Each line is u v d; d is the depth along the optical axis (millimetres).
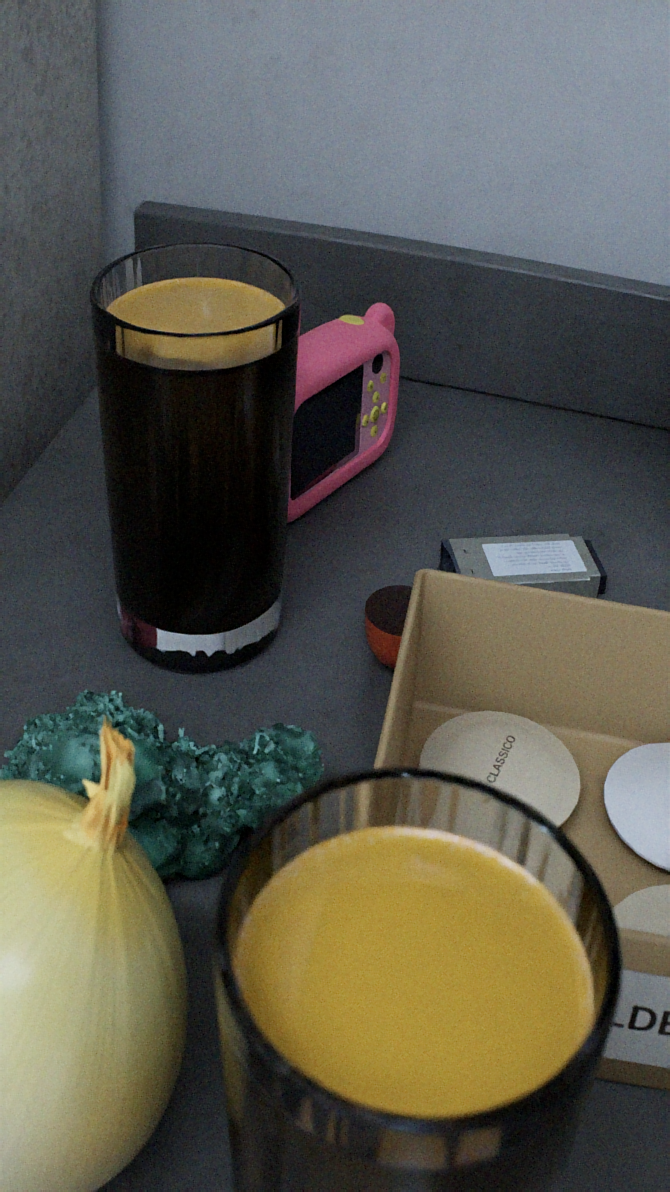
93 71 603
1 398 566
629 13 558
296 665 457
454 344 615
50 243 590
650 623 404
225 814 366
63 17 558
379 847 244
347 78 609
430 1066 206
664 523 543
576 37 570
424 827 246
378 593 457
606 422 611
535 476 567
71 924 256
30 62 535
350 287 615
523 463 575
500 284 594
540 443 590
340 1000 216
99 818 264
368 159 627
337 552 513
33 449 610
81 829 265
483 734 412
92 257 644
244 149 641
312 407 507
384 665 460
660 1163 310
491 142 606
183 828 365
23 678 444
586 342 596
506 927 230
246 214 624
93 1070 254
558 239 622
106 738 265
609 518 544
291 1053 207
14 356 572
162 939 275
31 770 357
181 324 417
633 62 569
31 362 592
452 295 603
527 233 624
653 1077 324
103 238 686
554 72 581
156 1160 306
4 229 540
